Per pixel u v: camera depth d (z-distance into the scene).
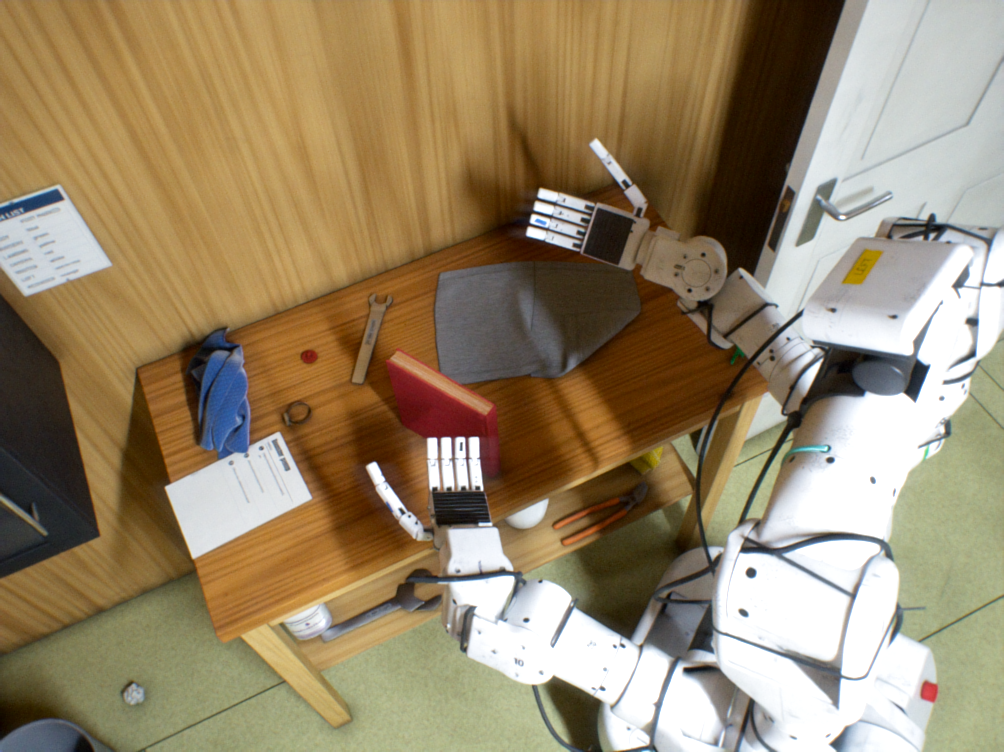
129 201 1.320
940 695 2.037
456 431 1.381
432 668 2.124
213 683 2.130
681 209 1.990
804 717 0.800
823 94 1.355
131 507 1.942
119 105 1.194
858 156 1.521
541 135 1.602
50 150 1.201
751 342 1.218
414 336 1.611
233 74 1.233
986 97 1.566
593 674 0.979
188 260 1.461
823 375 0.854
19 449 1.137
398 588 1.910
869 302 0.730
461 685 2.099
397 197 1.562
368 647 1.848
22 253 1.305
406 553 1.398
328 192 1.481
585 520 1.976
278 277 1.586
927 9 1.281
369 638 1.853
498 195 1.677
